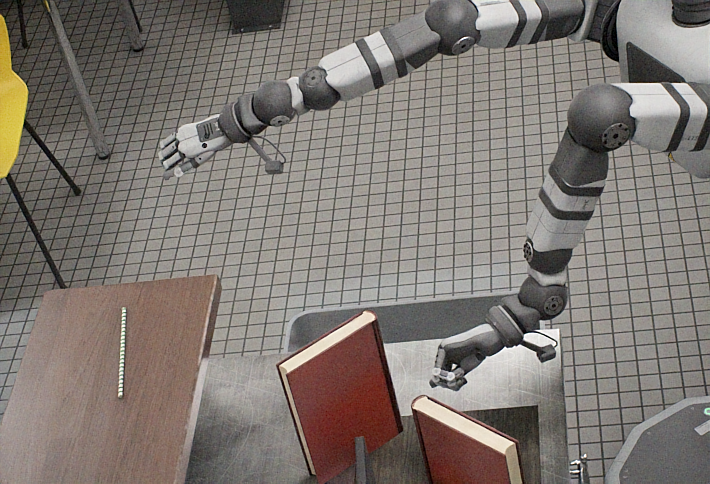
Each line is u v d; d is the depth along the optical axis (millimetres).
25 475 2120
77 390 2237
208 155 2290
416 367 2392
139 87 4922
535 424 2248
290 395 2144
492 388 2324
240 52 4969
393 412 2259
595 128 1929
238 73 4871
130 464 2097
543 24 2289
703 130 1988
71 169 4629
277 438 2330
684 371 3491
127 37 5190
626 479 2968
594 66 4512
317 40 4933
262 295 3993
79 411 2201
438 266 3945
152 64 5019
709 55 2124
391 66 2226
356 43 2233
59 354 2308
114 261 4231
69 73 4433
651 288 3726
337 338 2128
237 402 2409
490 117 4414
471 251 3966
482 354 2123
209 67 4934
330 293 3946
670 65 2179
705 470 2947
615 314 3680
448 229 4055
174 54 5041
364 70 2214
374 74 2221
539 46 4653
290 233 4174
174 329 2301
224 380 2454
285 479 2262
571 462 2512
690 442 3009
